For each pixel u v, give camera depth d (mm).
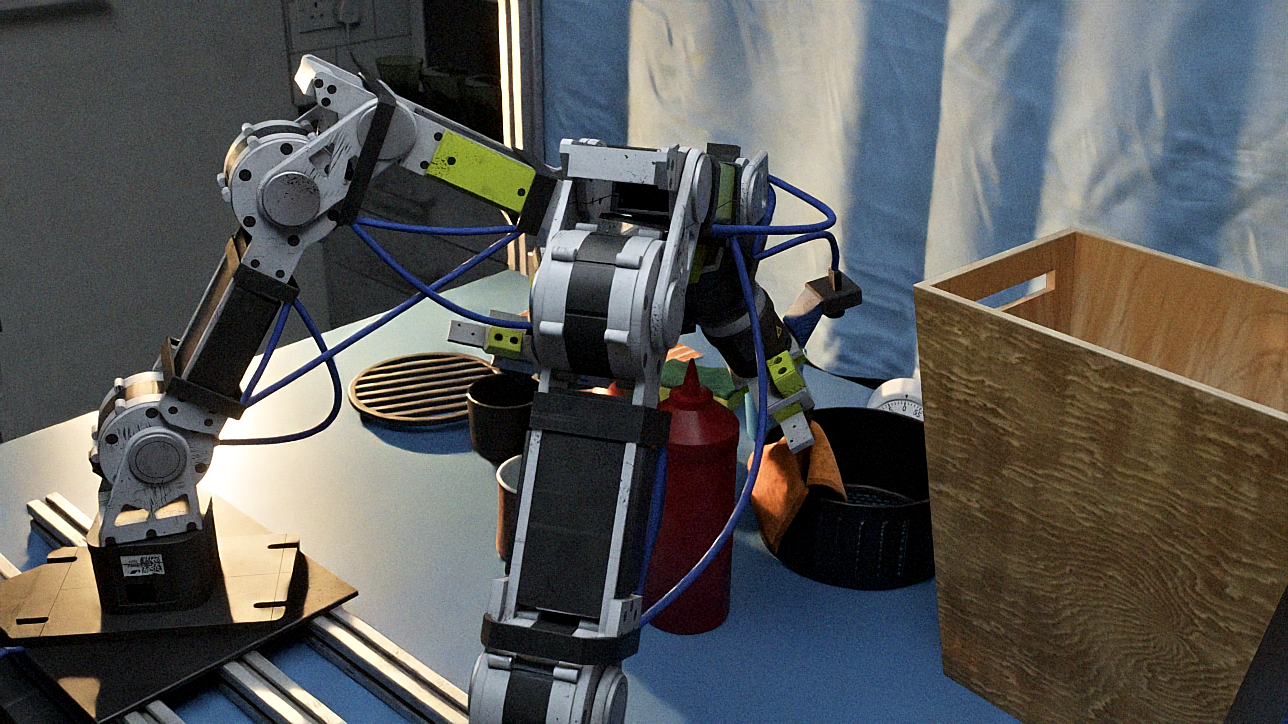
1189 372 978
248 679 980
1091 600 892
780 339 1052
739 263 896
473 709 703
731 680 1031
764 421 877
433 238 2418
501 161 987
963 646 1010
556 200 1023
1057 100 1276
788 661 1053
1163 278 979
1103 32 1209
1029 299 1003
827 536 1128
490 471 1329
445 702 966
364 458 1351
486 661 708
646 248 721
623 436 731
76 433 1396
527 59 1708
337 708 996
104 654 996
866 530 1114
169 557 1009
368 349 1600
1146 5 1169
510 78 1729
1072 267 1034
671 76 1598
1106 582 876
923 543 1134
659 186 727
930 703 1008
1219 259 1211
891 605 1124
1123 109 1212
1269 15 1114
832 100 1439
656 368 754
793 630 1091
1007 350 872
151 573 1014
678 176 747
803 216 1536
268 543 1121
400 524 1236
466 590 1139
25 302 2301
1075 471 863
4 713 1009
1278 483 751
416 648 1064
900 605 1124
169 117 2393
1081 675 924
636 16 1618
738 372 1067
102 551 998
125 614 1026
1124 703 902
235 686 986
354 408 1429
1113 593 875
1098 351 817
